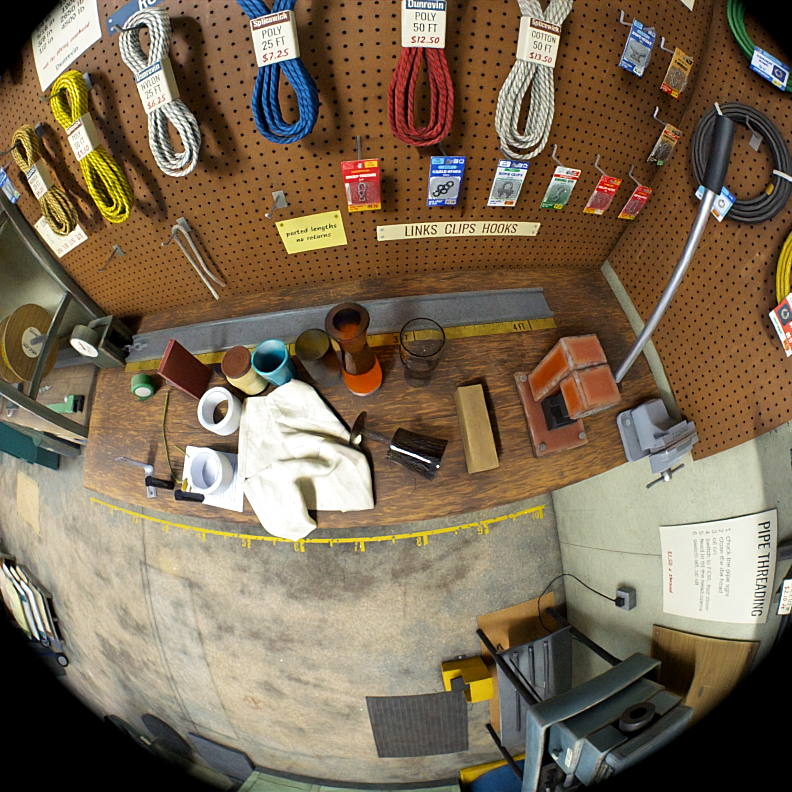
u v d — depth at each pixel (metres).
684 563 0.375
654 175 0.488
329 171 0.492
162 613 0.776
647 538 0.568
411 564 1.117
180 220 0.496
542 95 0.312
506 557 1.113
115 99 0.205
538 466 0.534
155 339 0.683
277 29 0.199
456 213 0.620
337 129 0.418
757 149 0.151
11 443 0.596
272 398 0.586
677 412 0.543
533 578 1.039
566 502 1.112
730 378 0.355
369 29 0.263
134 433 0.540
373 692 0.705
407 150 0.474
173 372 0.498
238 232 0.573
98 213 0.384
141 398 0.576
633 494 0.686
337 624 0.936
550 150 0.473
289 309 0.733
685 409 0.498
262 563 1.077
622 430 0.547
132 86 0.206
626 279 0.706
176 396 0.602
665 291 0.298
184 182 0.424
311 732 0.467
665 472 0.444
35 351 0.386
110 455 0.498
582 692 0.261
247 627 0.863
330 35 0.263
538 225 0.661
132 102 0.232
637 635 0.410
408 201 0.581
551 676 0.550
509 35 0.269
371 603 1.008
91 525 0.947
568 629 0.686
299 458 0.526
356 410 0.601
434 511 0.497
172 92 0.225
